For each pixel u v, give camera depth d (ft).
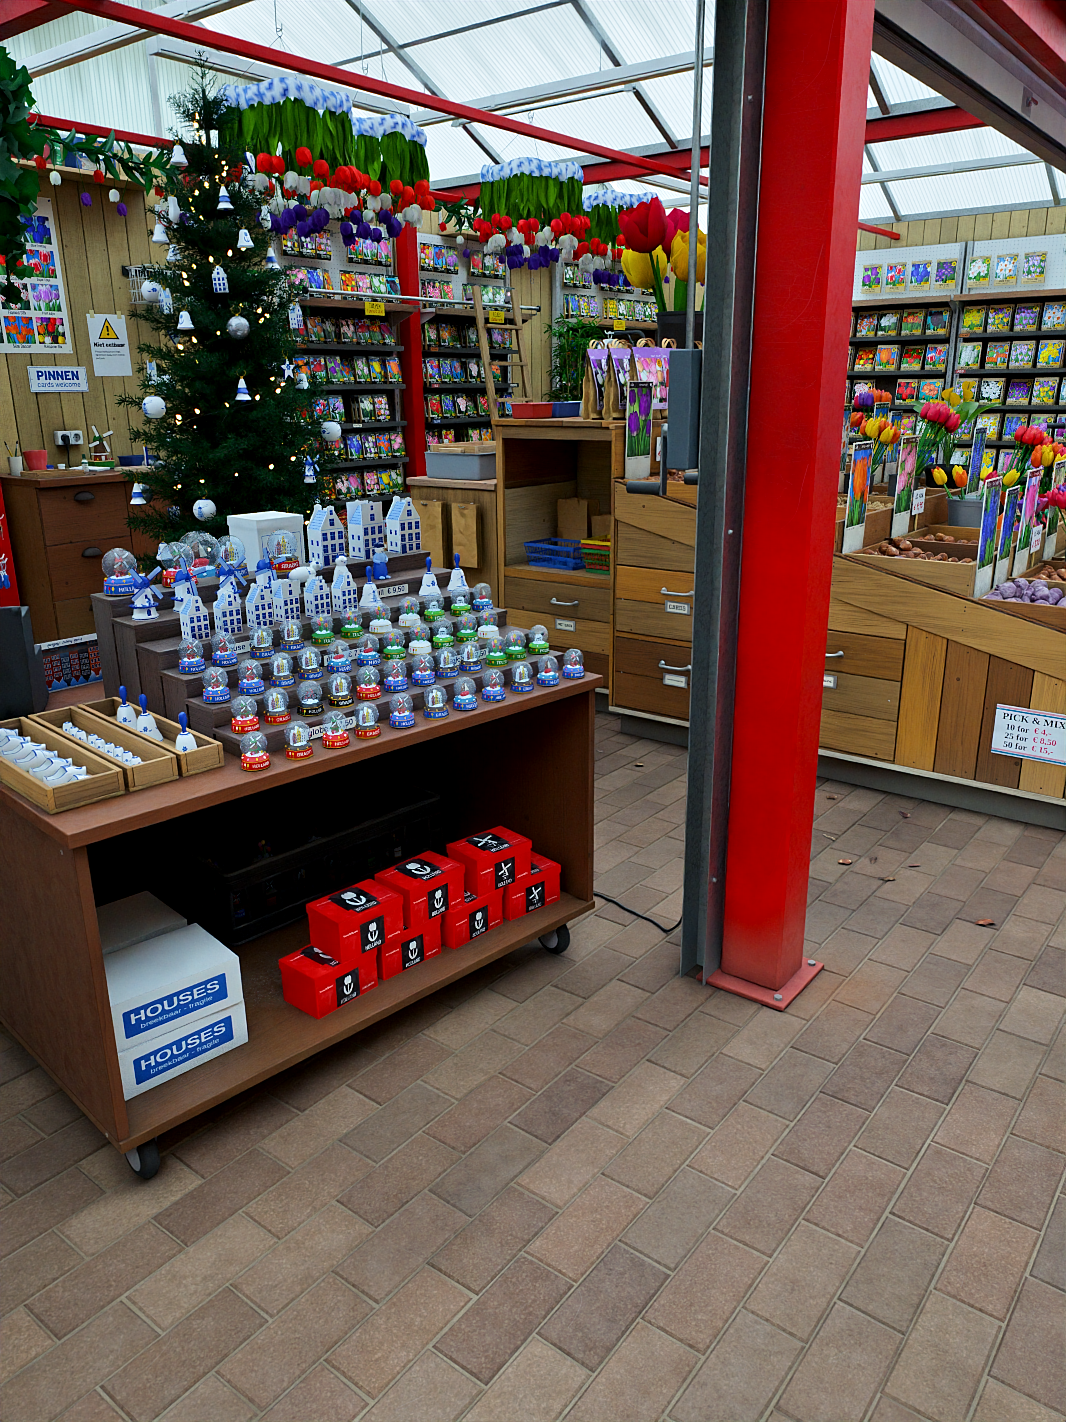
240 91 12.954
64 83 16.353
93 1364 4.710
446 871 7.104
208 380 9.317
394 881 6.970
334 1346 4.798
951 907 8.718
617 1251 5.294
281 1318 4.933
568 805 7.796
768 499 6.584
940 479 12.657
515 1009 7.374
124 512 16.365
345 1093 6.501
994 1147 5.985
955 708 10.347
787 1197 5.634
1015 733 10.042
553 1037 7.038
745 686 7.010
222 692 5.996
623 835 10.175
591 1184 5.739
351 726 6.277
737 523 6.758
